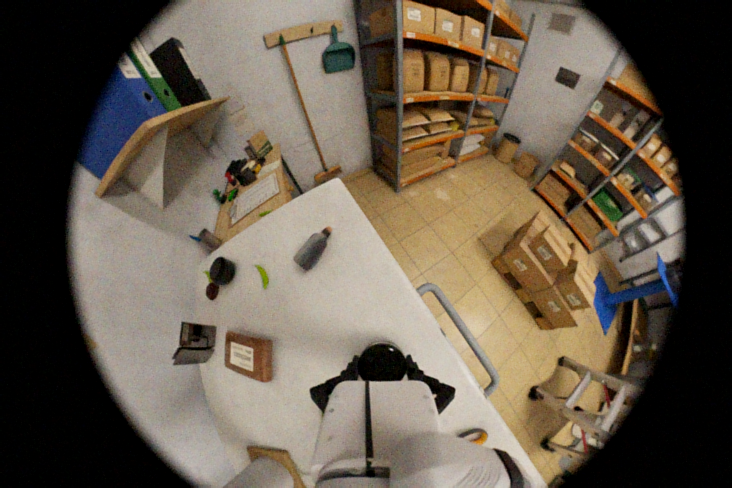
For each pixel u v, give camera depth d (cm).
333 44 53.8
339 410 7.4
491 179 157.8
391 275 27.0
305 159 123.0
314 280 27.6
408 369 15.1
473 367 69.3
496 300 90.5
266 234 34.6
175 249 27.0
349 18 44.2
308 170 133.3
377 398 8.9
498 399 51.7
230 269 27.3
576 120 62.8
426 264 112.6
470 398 14.0
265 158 79.9
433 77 72.9
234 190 63.4
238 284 27.7
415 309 23.5
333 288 26.6
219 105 43.5
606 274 66.2
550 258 58.0
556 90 63.7
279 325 23.1
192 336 15.1
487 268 104.4
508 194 143.4
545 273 61.9
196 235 39.1
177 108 14.3
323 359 20.0
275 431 11.4
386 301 24.7
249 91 56.6
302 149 114.1
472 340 20.8
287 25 34.8
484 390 15.7
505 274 97.3
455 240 120.4
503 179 157.5
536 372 53.1
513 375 58.3
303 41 48.0
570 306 46.3
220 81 39.9
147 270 14.7
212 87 39.2
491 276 100.6
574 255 55.2
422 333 21.3
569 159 94.3
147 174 14.6
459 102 136.0
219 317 23.2
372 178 168.9
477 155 174.5
